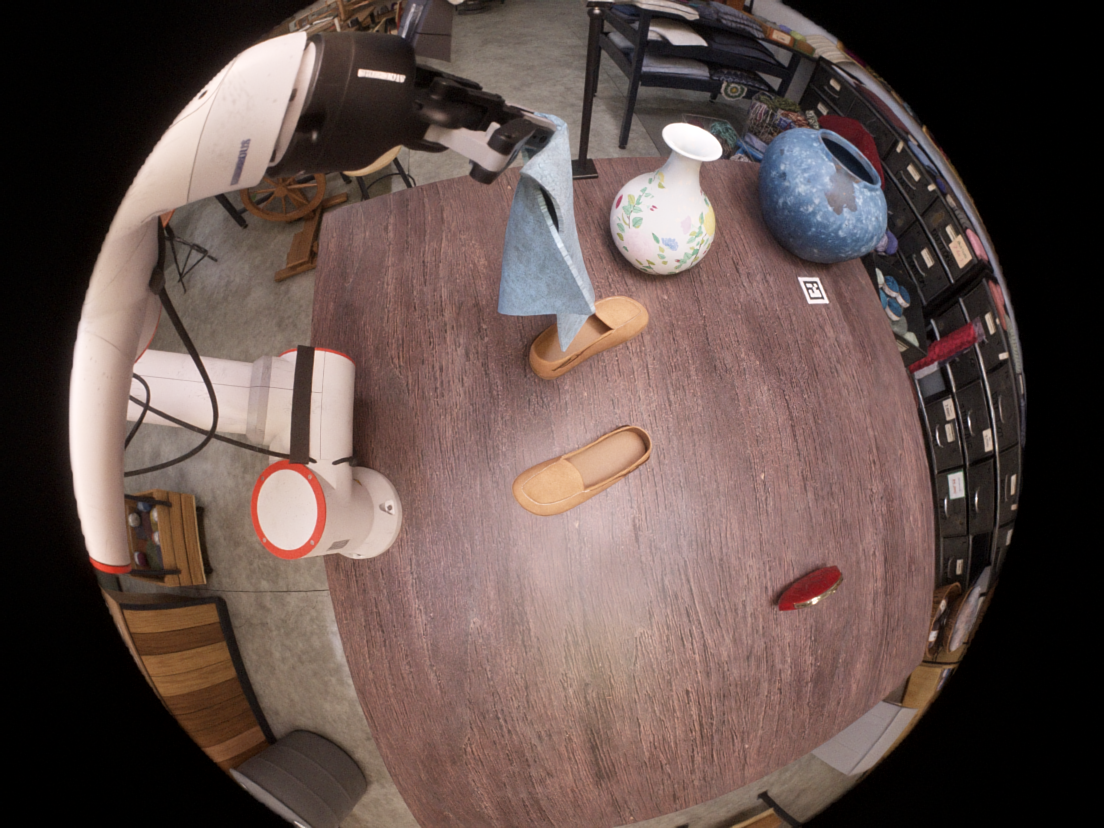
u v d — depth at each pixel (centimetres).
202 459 151.6
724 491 60.7
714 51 118.2
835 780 103.4
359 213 73.4
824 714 49.7
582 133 64.3
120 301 8.6
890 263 129.9
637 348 66.1
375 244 71.2
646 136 196.7
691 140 45.4
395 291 68.6
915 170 86.5
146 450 151.6
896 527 58.4
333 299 68.4
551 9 261.4
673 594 57.1
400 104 11.3
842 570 57.0
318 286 69.2
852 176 44.6
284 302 170.3
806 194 51.5
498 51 226.7
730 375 65.2
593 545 58.9
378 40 8.9
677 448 62.3
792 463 61.7
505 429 62.9
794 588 53.4
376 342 66.2
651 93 210.3
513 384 64.5
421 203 73.5
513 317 67.2
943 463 120.1
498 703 52.9
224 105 5.5
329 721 125.0
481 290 68.4
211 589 136.6
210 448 153.0
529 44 230.3
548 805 47.3
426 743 50.5
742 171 77.4
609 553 58.6
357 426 62.8
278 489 39.5
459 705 52.6
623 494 60.7
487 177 15.4
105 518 7.4
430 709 52.2
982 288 71.3
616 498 60.5
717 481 61.1
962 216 67.2
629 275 69.3
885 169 109.0
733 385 64.7
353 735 124.1
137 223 6.2
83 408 6.3
